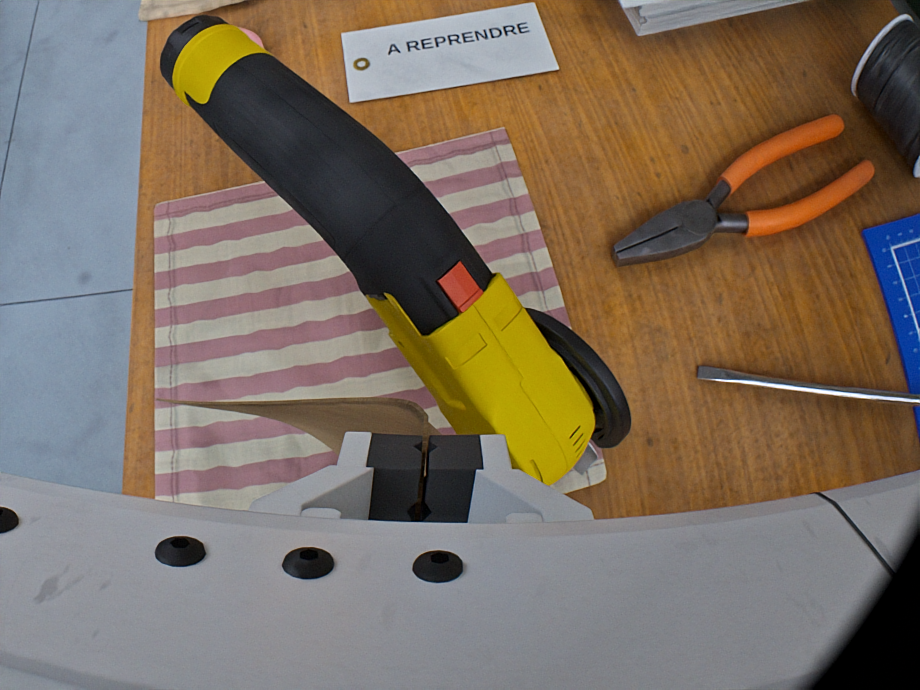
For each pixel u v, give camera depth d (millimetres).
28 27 2116
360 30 489
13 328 1483
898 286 240
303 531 84
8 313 1511
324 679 57
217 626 67
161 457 348
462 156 401
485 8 465
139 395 376
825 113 320
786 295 275
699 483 244
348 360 350
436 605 66
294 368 357
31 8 2172
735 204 317
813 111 324
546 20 441
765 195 311
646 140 363
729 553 59
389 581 72
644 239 319
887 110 274
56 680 61
